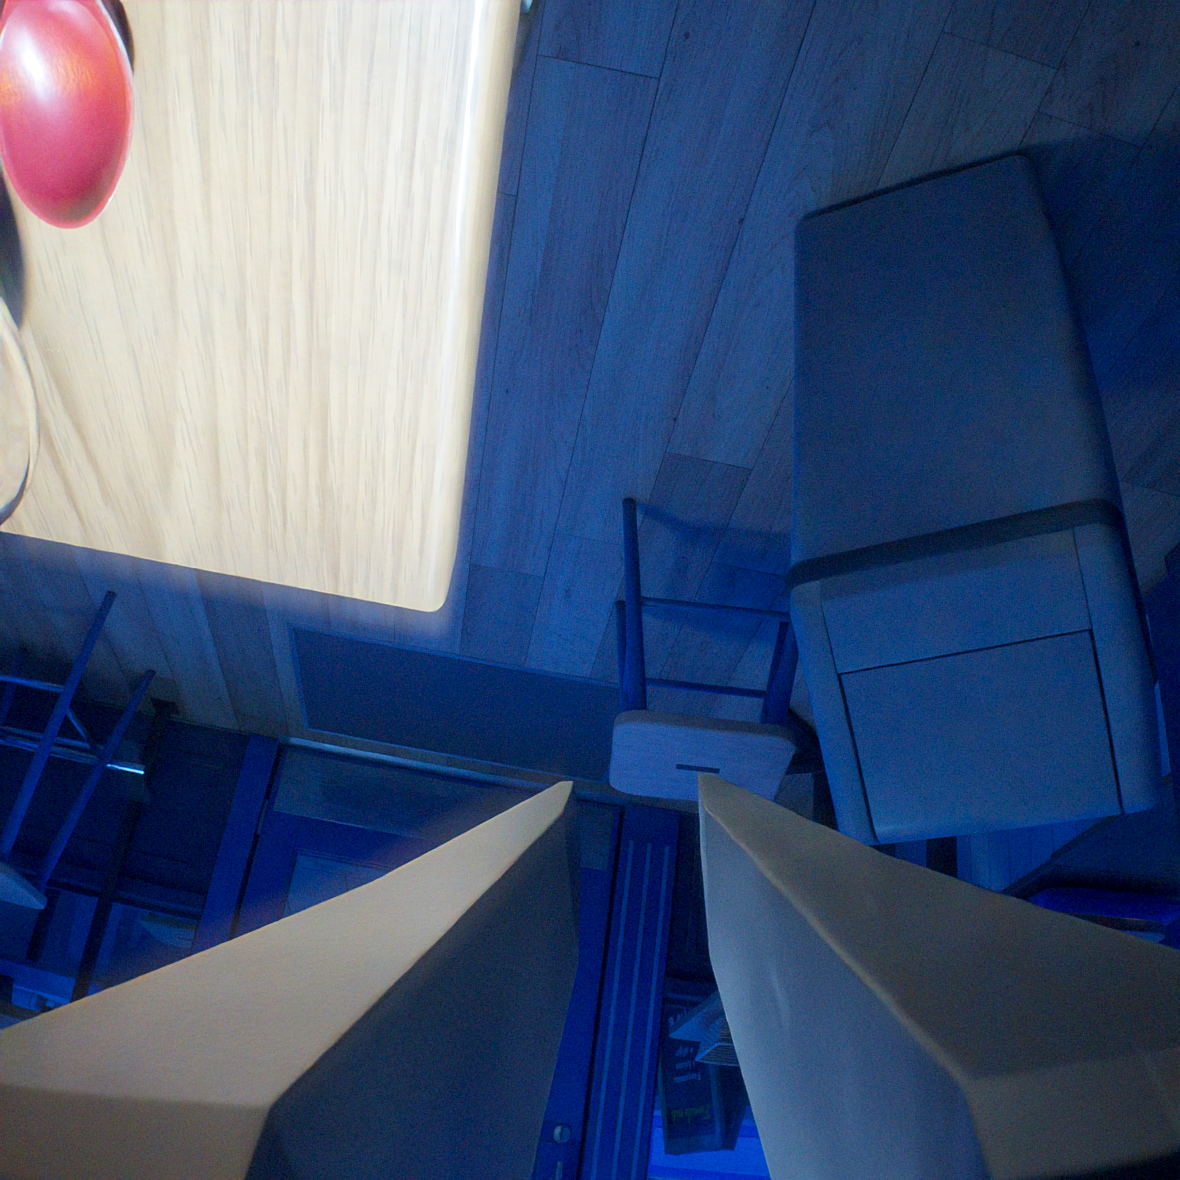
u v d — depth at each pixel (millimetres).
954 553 1070
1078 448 1053
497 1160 80
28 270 316
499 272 1645
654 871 3239
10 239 305
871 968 58
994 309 1207
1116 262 1457
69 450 394
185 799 3141
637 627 1972
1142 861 2145
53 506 428
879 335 1281
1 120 248
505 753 3134
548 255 1606
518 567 2326
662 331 1710
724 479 2000
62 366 354
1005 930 62
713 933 105
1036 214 1253
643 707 1911
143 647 2871
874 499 1159
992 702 1061
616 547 2222
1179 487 1837
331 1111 52
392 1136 60
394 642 2670
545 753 3100
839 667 1130
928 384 1202
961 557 1064
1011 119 1296
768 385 1782
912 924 65
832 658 1132
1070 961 55
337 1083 53
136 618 2736
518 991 87
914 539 1098
